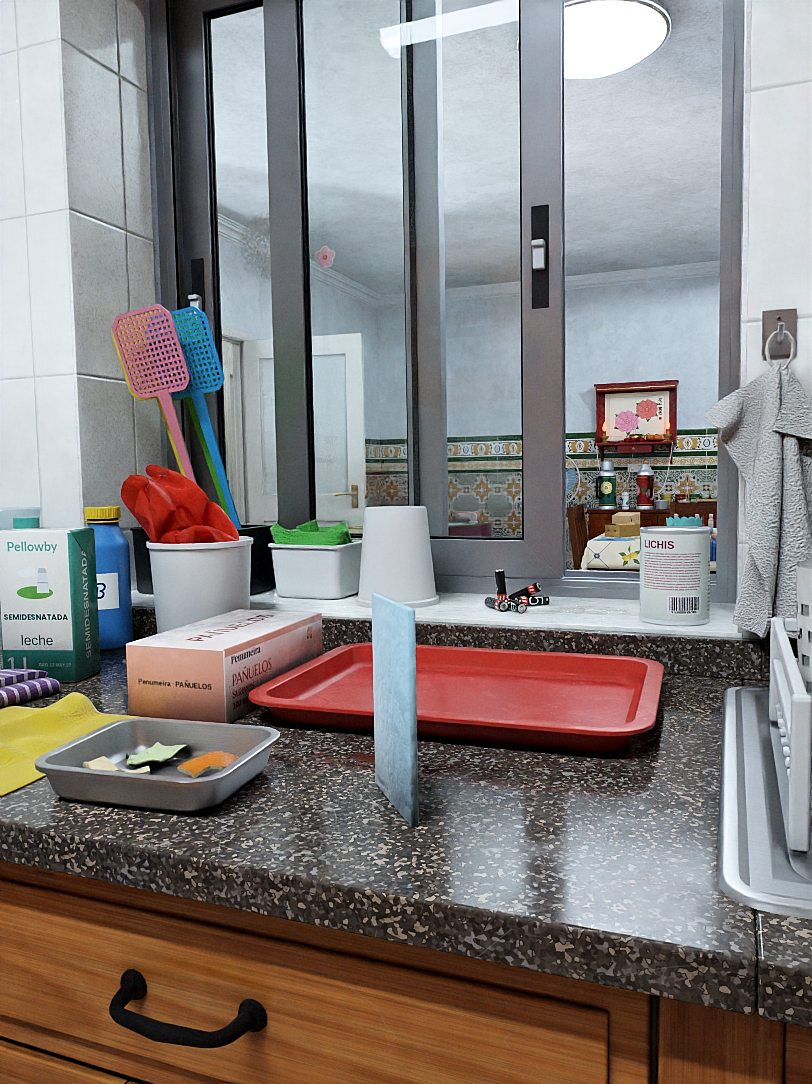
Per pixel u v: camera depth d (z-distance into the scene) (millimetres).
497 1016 476
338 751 720
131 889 575
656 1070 467
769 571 884
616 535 4814
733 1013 427
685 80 3357
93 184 1311
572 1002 463
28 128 1279
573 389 6841
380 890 478
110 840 551
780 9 892
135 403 1409
